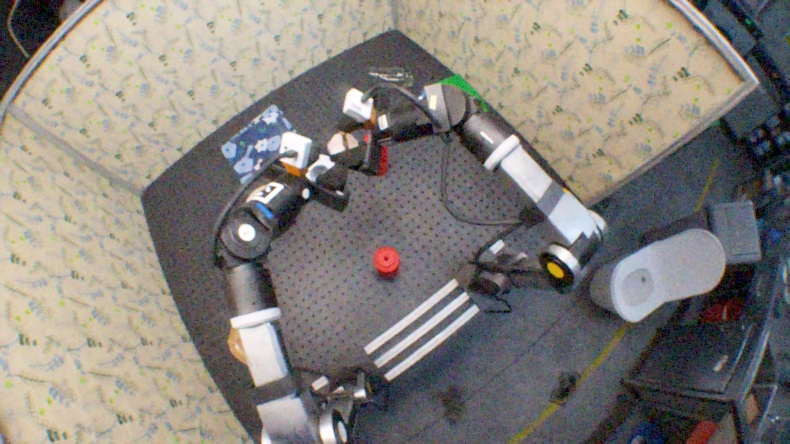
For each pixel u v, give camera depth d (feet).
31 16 1.146
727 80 0.826
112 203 2.147
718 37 0.709
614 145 1.969
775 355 1.626
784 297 1.830
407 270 2.571
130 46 1.531
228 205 0.867
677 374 3.052
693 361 2.923
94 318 1.289
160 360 1.727
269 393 0.834
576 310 4.817
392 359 2.303
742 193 5.163
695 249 3.074
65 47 1.020
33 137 1.137
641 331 4.608
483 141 1.106
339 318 2.408
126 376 1.287
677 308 4.695
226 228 0.896
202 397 1.897
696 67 0.984
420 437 4.199
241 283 0.888
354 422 1.346
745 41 3.669
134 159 2.407
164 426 1.304
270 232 1.003
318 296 2.463
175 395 1.624
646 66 1.314
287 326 2.380
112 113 1.833
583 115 2.083
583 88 1.911
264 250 0.973
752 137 5.778
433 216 2.679
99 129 1.817
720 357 2.401
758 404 1.597
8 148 0.818
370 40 3.427
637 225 5.318
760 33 2.896
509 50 2.307
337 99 3.100
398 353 2.319
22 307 0.694
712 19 4.405
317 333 2.366
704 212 3.390
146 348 1.657
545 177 1.087
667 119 1.395
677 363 3.250
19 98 0.872
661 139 1.527
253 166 2.807
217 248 0.930
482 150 1.125
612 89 1.679
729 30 4.015
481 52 2.621
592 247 1.046
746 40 3.607
